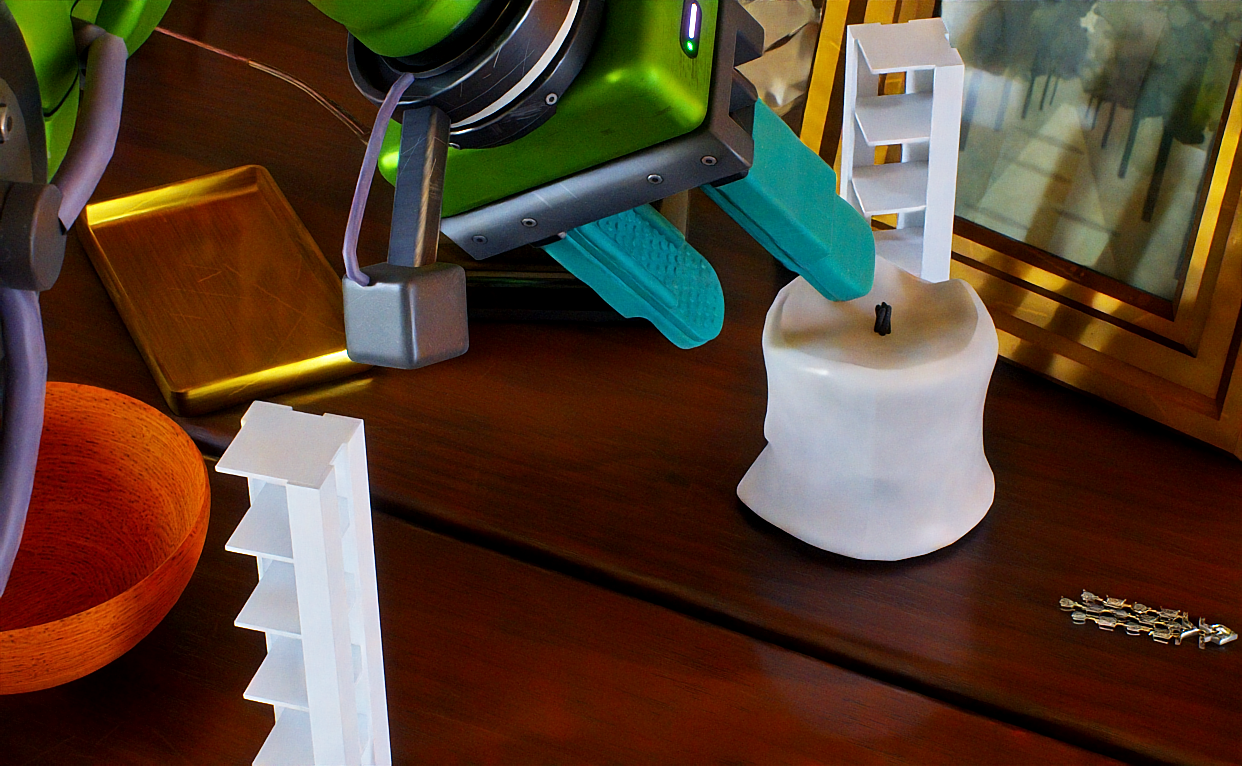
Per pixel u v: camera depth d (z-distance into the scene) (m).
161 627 0.860
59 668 0.795
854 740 0.816
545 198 0.773
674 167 0.754
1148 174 0.918
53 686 0.813
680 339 0.845
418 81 0.735
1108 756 0.821
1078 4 0.919
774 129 0.789
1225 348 0.909
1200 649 0.846
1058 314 0.945
